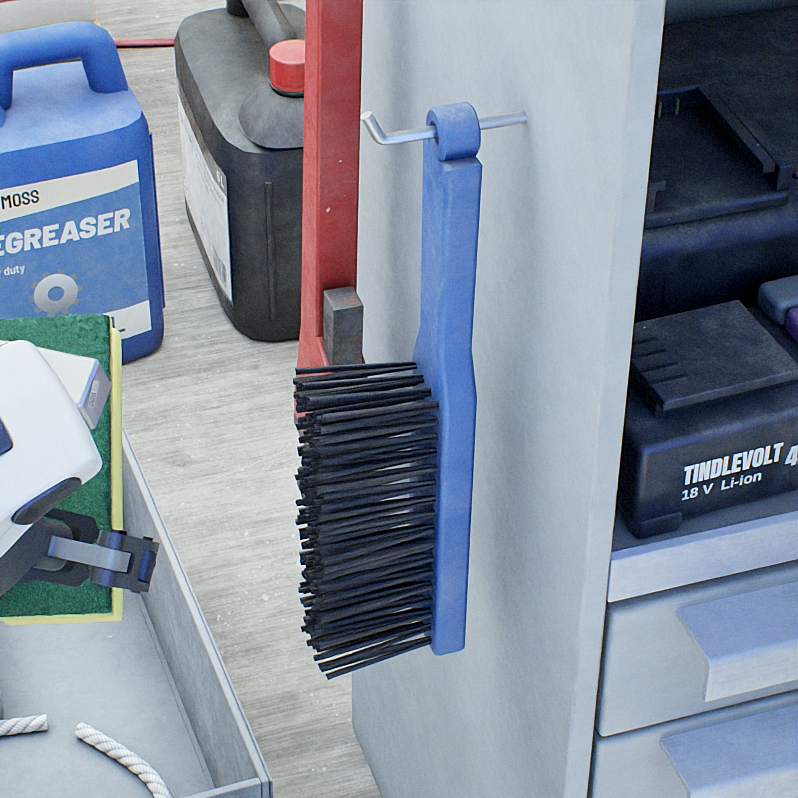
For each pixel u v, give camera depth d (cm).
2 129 150.9
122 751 128.5
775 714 91.1
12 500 79.3
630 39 66.9
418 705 113.9
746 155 91.2
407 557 88.7
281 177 157.7
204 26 172.4
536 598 88.6
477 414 92.0
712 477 83.9
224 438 157.8
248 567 145.8
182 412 160.4
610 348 74.8
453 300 80.8
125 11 216.9
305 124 95.4
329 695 135.6
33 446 80.0
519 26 76.9
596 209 72.8
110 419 99.1
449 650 92.1
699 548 83.1
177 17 215.8
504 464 89.4
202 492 152.5
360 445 83.5
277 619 141.5
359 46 91.4
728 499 85.1
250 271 163.2
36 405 80.5
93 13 186.1
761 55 100.3
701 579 84.3
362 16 90.5
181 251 179.2
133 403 161.3
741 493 85.2
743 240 89.1
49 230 154.5
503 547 92.0
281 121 155.6
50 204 153.2
